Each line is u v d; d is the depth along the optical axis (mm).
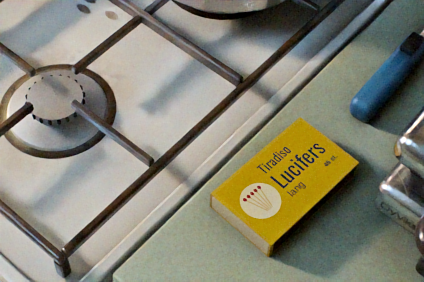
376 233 687
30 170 750
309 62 821
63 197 735
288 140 712
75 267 697
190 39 844
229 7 805
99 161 758
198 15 862
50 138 766
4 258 692
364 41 806
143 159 718
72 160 757
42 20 853
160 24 804
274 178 690
